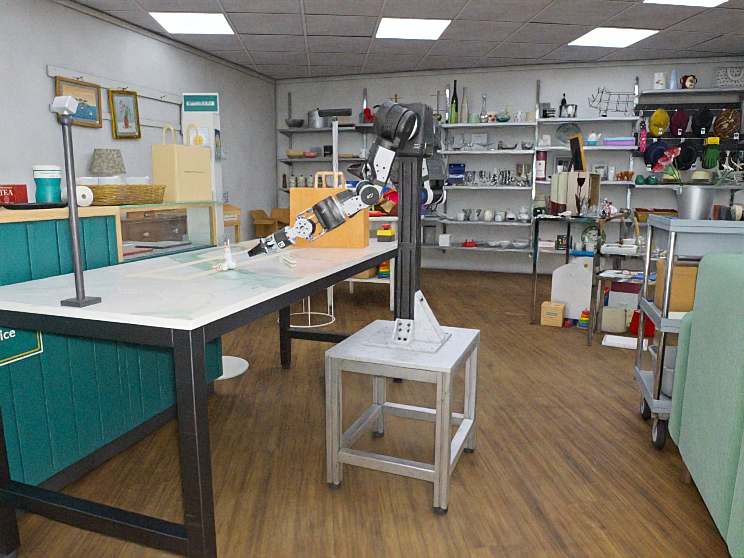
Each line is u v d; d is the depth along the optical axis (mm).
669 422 1782
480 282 5550
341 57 5505
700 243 1836
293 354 3159
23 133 3451
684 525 1547
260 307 1318
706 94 5307
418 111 1617
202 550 1143
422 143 1617
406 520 1585
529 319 4010
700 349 1504
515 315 4133
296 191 2263
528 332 3651
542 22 4288
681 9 3878
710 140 5143
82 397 1742
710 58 5249
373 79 6311
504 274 6060
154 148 2177
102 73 4055
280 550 1448
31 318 1193
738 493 1154
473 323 3889
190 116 2605
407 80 6195
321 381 2725
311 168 6723
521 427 2206
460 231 6294
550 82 5744
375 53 5349
